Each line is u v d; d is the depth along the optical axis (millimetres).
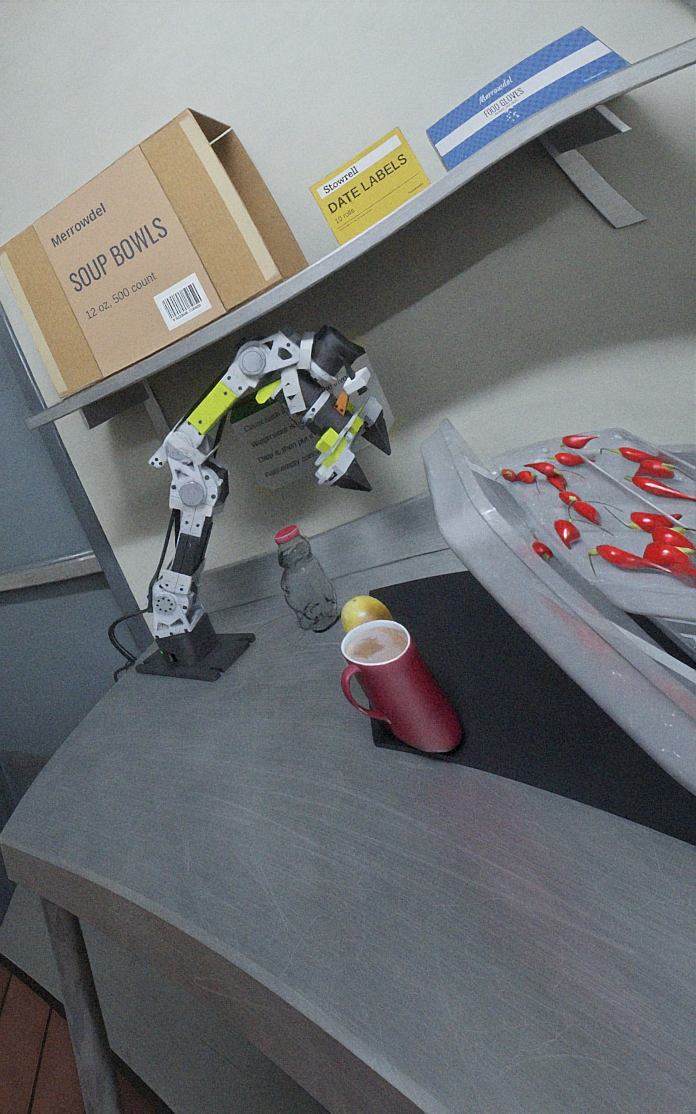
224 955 453
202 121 980
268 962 438
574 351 706
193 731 660
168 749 647
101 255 995
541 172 737
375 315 920
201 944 464
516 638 577
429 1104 380
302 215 1016
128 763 653
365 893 447
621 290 679
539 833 448
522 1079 377
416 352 864
